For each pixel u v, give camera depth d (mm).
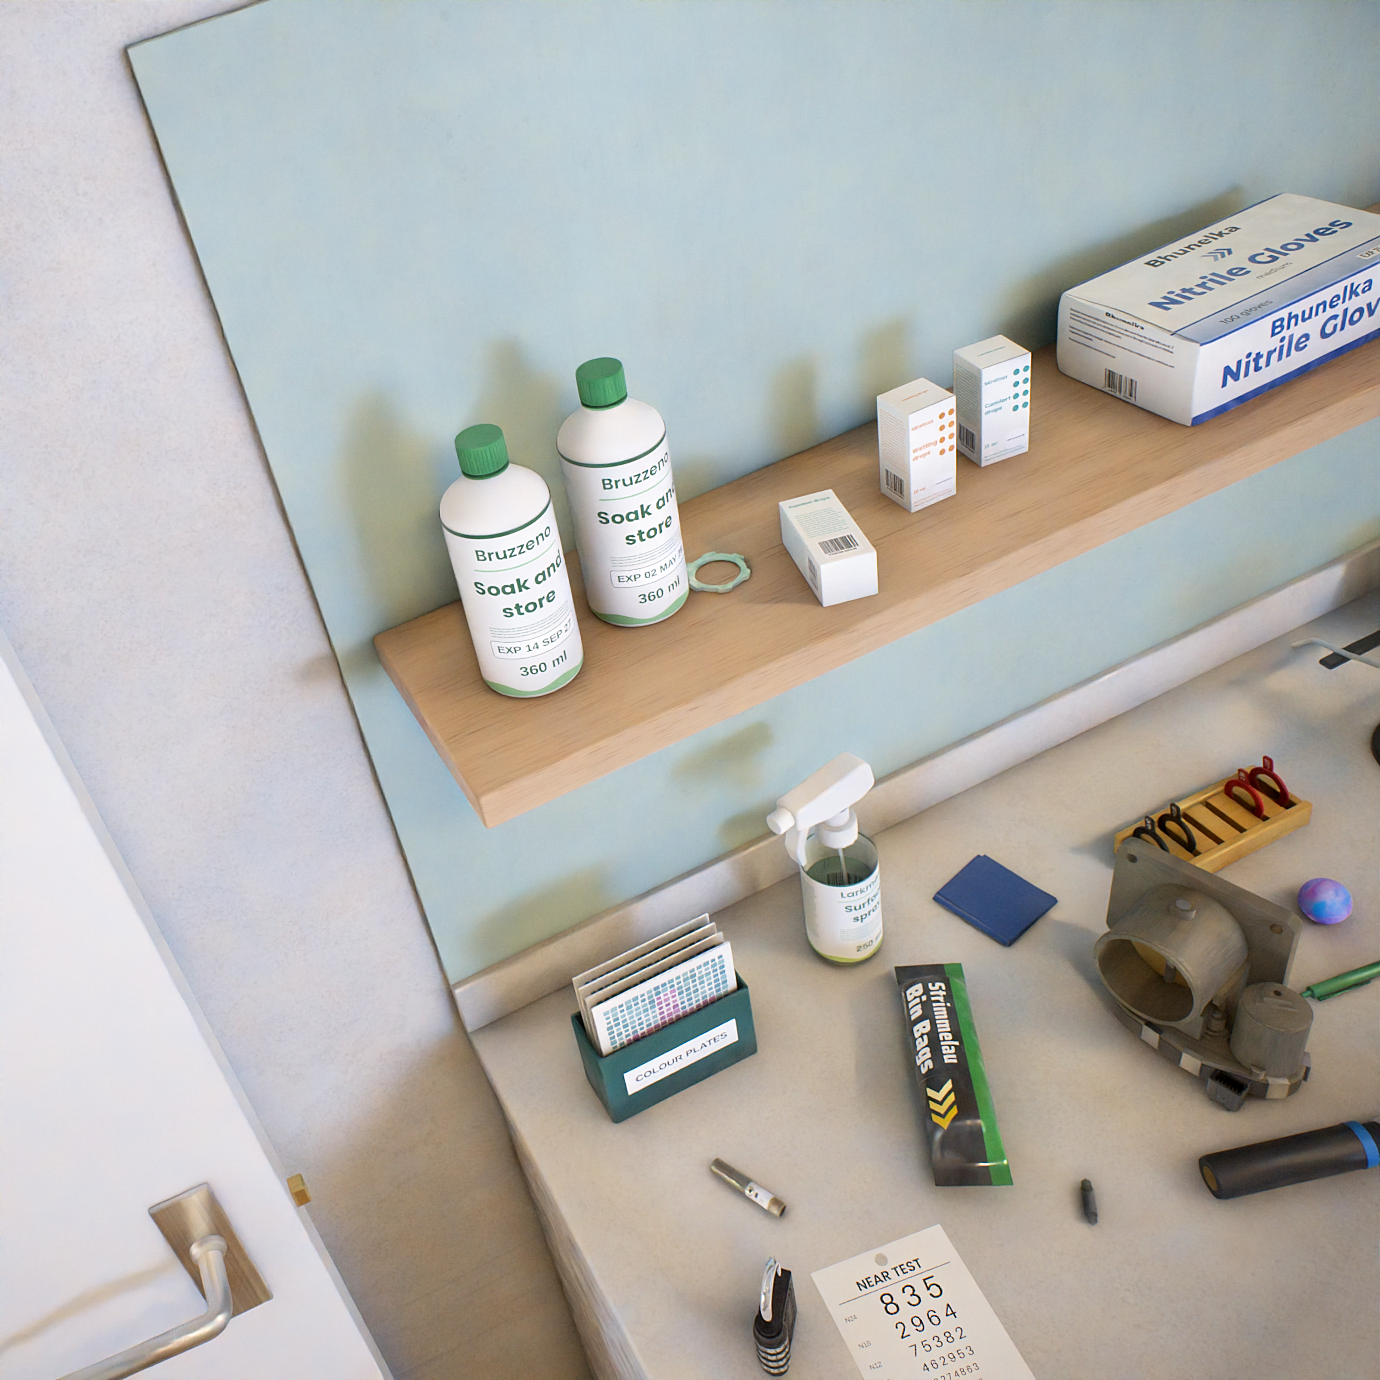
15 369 783
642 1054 1048
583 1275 1164
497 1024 1186
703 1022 1056
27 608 858
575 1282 1273
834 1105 1052
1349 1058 986
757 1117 1059
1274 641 1326
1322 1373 836
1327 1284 874
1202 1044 994
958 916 1161
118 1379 850
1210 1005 1021
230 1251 919
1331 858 1120
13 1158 816
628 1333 953
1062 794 1239
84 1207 858
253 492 875
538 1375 1547
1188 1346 865
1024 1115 1010
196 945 1046
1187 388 901
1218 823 1150
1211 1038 996
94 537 851
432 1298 1395
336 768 1011
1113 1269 911
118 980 772
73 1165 836
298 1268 962
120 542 859
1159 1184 948
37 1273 875
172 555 877
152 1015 794
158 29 722
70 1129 819
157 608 891
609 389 805
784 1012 1127
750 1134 1049
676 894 1192
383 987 1144
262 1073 1142
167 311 798
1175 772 1228
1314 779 1186
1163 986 1027
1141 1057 1024
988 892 1167
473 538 786
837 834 1070
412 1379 1457
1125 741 1271
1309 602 1318
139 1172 858
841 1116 1043
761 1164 1028
